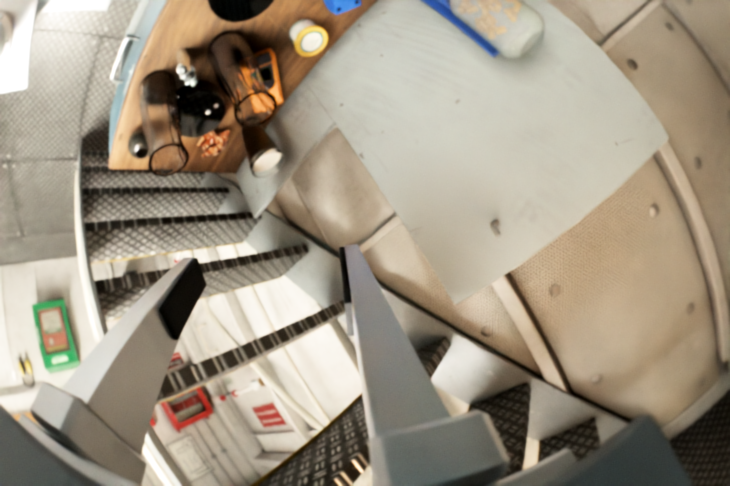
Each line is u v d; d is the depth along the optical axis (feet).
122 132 1.329
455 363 2.189
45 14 0.865
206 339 5.835
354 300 0.231
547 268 1.929
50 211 3.106
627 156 1.002
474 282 1.498
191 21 1.076
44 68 1.433
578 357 1.773
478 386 2.084
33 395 1.800
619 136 1.015
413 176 1.643
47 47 1.261
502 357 2.133
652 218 1.417
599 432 1.453
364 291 0.243
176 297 0.251
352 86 1.810
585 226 1.750
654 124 0.878
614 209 1.608
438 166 1.561
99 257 1.816
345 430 1.362
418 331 2.352
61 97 2.024
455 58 1.440
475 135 1.437
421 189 1.624
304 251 2.863
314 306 2.996
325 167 3.075
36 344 2.530
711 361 0.891
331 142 3.013
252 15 1.171
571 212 1.203
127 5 1.879
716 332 0.917
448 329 2.212
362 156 1.809
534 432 1.797
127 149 1.463
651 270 1.430
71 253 4.315
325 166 3.074
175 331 0.236
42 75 1.472
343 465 0.939
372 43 1.705
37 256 3.321
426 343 2.319
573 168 1.178
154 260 6.533
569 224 1.212
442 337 2.241
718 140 0.888
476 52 1.371
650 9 1.025
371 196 2.807
